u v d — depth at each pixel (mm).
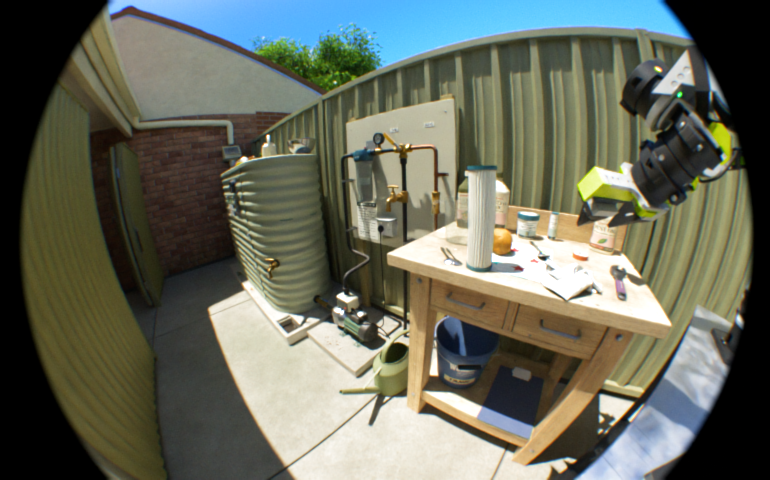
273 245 1415
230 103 2470
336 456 666
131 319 820
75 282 348
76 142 370
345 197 1469
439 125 981
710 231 295
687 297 398
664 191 107
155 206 1987
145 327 1248
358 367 1126
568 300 346
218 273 2445
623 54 380
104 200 1383
